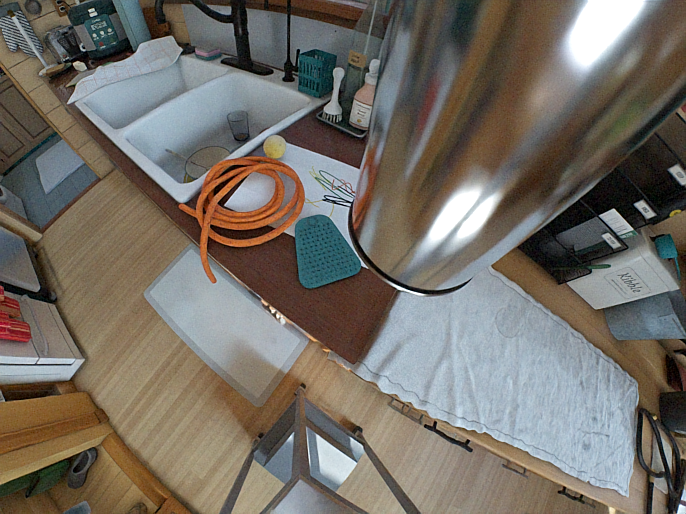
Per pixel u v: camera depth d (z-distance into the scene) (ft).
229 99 2.096
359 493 2.543
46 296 2.946
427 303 1.192
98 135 1.381
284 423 2.446
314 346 3.609
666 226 0.847
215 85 1.849
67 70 2.092
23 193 4.033
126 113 2.139
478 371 1.030
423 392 0.957
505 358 1.078
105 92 1.775
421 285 0.211
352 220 0.256
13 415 1.232
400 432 3.062
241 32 1.646
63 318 3.000
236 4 1.395
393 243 0.184
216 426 2.799
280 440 2.297
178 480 2.280
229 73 1.916
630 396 0.956
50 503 1.389
